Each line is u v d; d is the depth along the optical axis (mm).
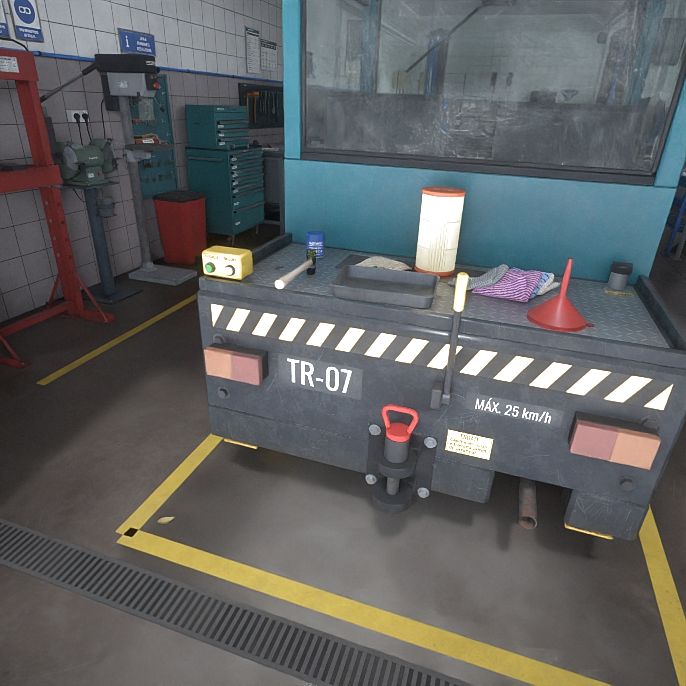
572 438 1301
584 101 12132
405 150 1874
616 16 9249
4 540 1652
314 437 1639
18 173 2700
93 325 3208
